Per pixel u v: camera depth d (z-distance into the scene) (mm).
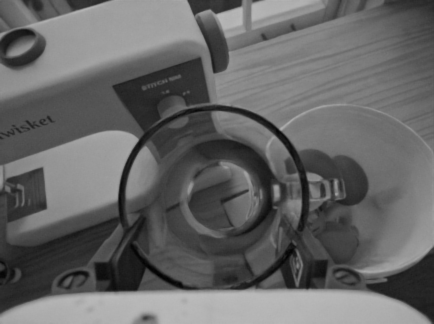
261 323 55
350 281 90
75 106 268
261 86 580
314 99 560
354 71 581
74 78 246
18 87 242
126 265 106
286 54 609
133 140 474
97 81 252
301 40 623
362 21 634
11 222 431
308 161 367
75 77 246
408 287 1073
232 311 58
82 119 287
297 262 109
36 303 59
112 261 96
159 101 303
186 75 282
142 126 332
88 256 467
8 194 449
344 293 64
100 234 480
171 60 259
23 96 242
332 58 598
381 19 633
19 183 455
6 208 441
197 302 60
